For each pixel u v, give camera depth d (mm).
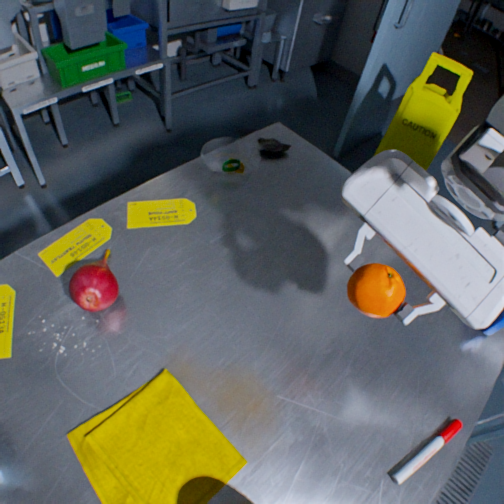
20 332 428
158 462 365
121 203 597
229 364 458
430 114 1409
